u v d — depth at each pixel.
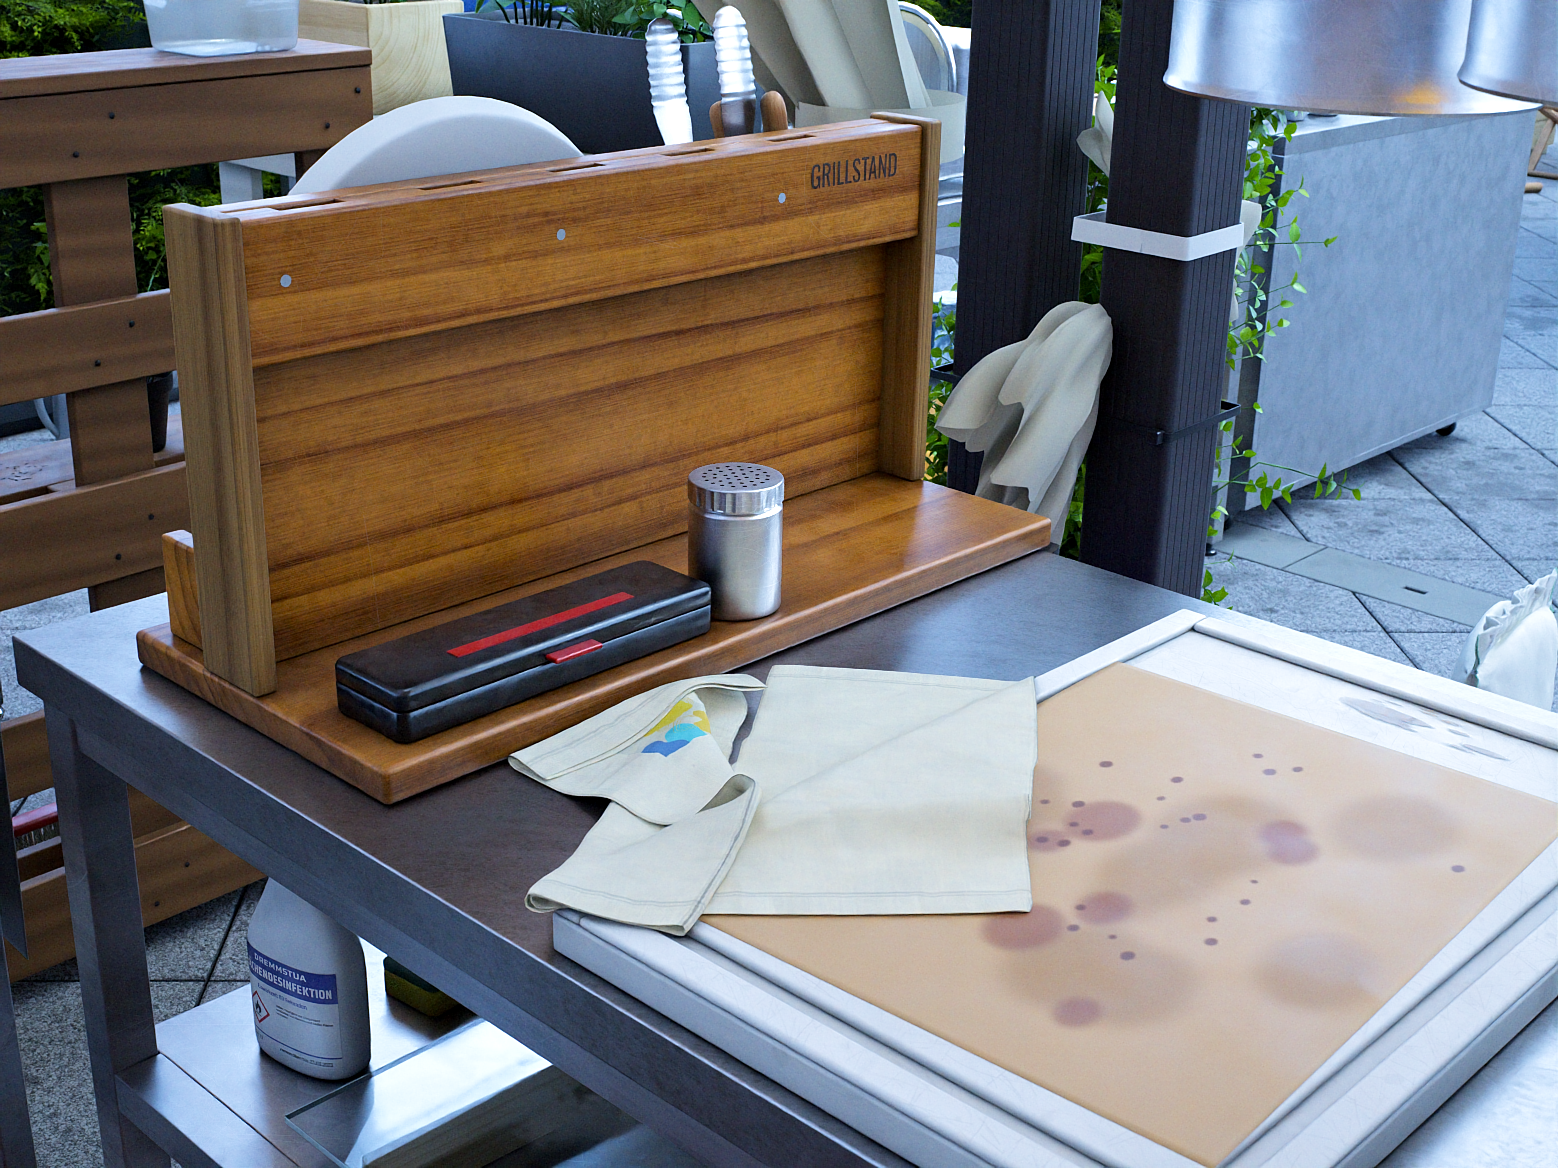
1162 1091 0.874
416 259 1.259
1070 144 1.857
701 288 1.501
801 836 1.073
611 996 0.990
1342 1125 0.853
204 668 1.298
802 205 1.509
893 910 1.012
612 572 1.376
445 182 1.302
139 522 2.430
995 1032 0.915
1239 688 1.290
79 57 2.354
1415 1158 0.880
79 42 5.318
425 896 1.087
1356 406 4.426
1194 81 0.947
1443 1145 0.889
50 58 2.340
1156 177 1.703
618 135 2.550
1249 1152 0.844
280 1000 1.499
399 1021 1.588
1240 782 1.162
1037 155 1.826
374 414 1.309
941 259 6.952
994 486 1.774
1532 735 1.233
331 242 1.209
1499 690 2.544
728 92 1.539
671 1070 0.963
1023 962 0.972
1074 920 1.011
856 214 1.557
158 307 2.372
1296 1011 0.936
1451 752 1.206
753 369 1.568
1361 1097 0.873
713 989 0.945
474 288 1.299
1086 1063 0.893
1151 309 1.741
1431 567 4.117
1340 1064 0.899
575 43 2.551
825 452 1.661
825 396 1.641
